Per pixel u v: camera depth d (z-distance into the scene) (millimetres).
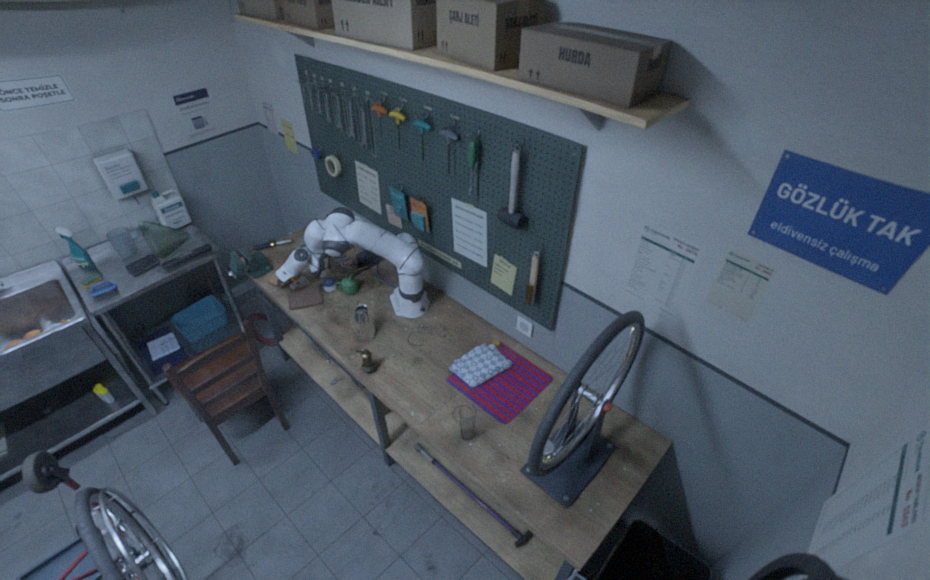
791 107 981
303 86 2360
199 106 2705
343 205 2753
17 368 2113
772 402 1393
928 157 863
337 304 2362
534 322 2049
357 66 2004
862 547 863
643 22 1111
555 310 1915
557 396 1213
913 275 971
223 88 2759
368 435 2805
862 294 1063
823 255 1082
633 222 1448
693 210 1283
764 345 1323
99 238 2626
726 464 1655
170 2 2340
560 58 1074
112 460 2597
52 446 2437
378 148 2170
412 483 2582
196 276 3242
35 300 2441
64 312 2572
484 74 1232
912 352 1045
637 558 1965
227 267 3404
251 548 2270
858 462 1132
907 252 955
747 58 994
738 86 1037
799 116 979
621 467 1719
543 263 1794
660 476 1958
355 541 2327
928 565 676
